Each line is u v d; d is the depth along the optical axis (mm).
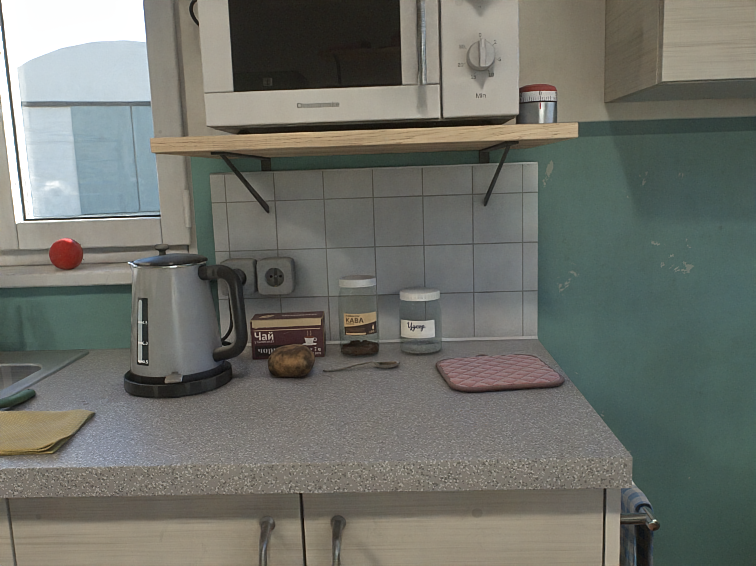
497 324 1440
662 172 1390
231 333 1463
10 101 1528
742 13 1043
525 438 907
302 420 1003
